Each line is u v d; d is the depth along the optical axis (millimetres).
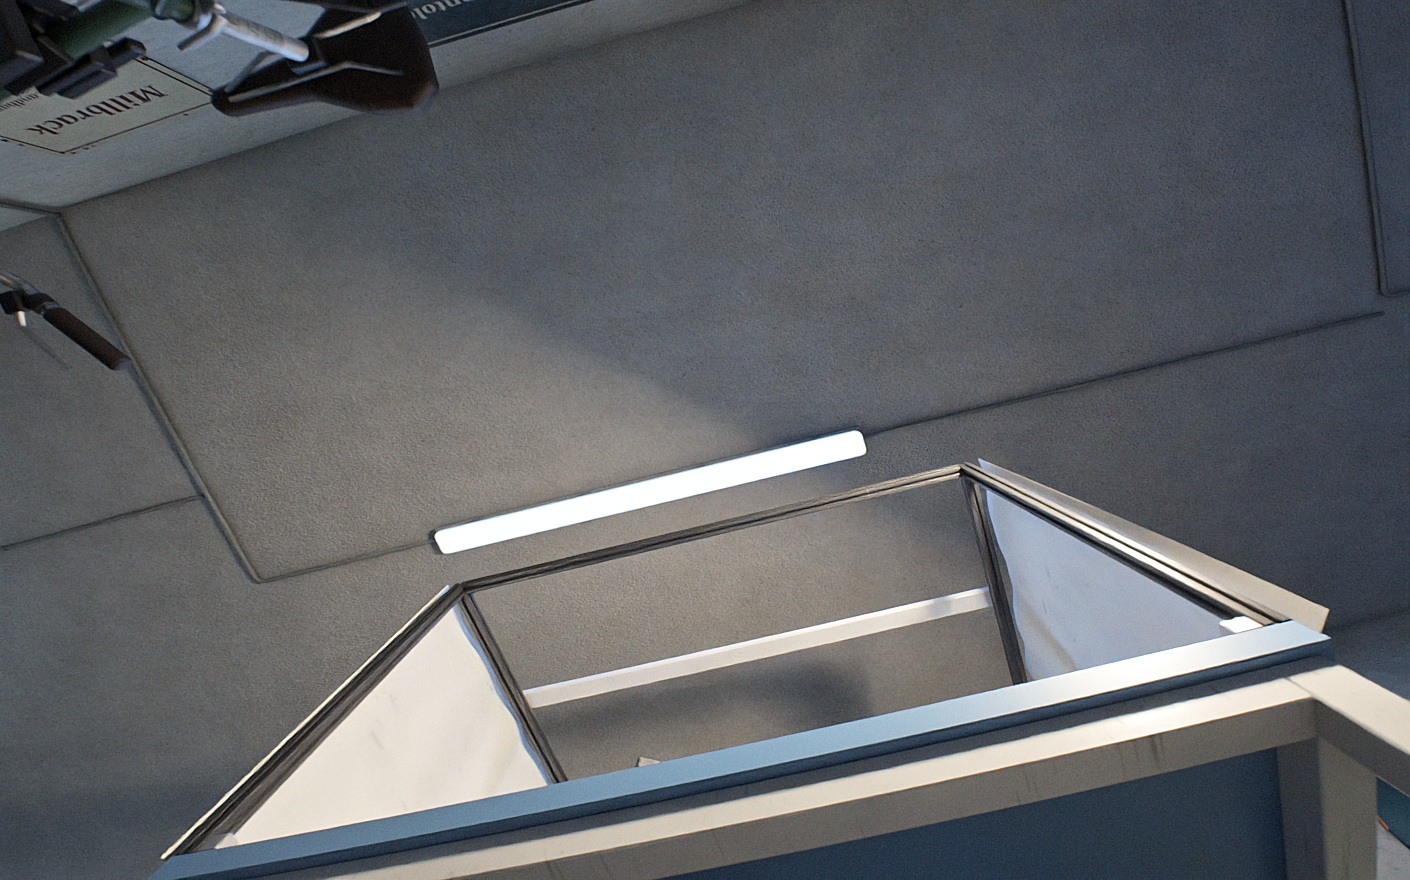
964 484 952
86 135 1289
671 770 424
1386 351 1693
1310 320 1672
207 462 1778
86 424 1748
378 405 1735
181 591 1884
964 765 373
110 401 1731
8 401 1730
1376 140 1551
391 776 738
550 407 1737
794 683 1964
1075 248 1627
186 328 1679
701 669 1054
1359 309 1664
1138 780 407
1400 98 1524
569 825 407
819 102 1537
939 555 1852
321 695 1978
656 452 1770
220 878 430
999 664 1947
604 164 1575
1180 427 1751
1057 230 1615
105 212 1599
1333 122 1541
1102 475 1788
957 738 398
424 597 1887
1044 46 1501
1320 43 1493
